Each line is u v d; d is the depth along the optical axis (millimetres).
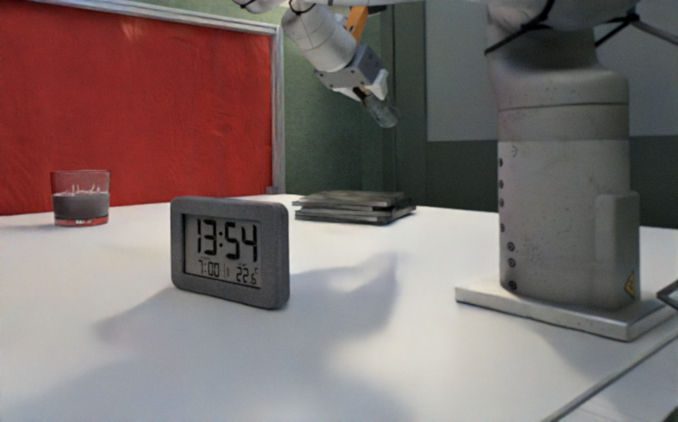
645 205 1187
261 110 1592
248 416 272
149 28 1376
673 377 315
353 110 1908
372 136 1883
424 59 1669
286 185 1740
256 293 456
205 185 1474
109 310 457
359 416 270
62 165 1246
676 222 1140
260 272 461
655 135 1170
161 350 364
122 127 1323
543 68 436
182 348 367
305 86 1786
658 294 391
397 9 1748
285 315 436
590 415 273
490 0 415
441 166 1620
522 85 432
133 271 604
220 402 288
